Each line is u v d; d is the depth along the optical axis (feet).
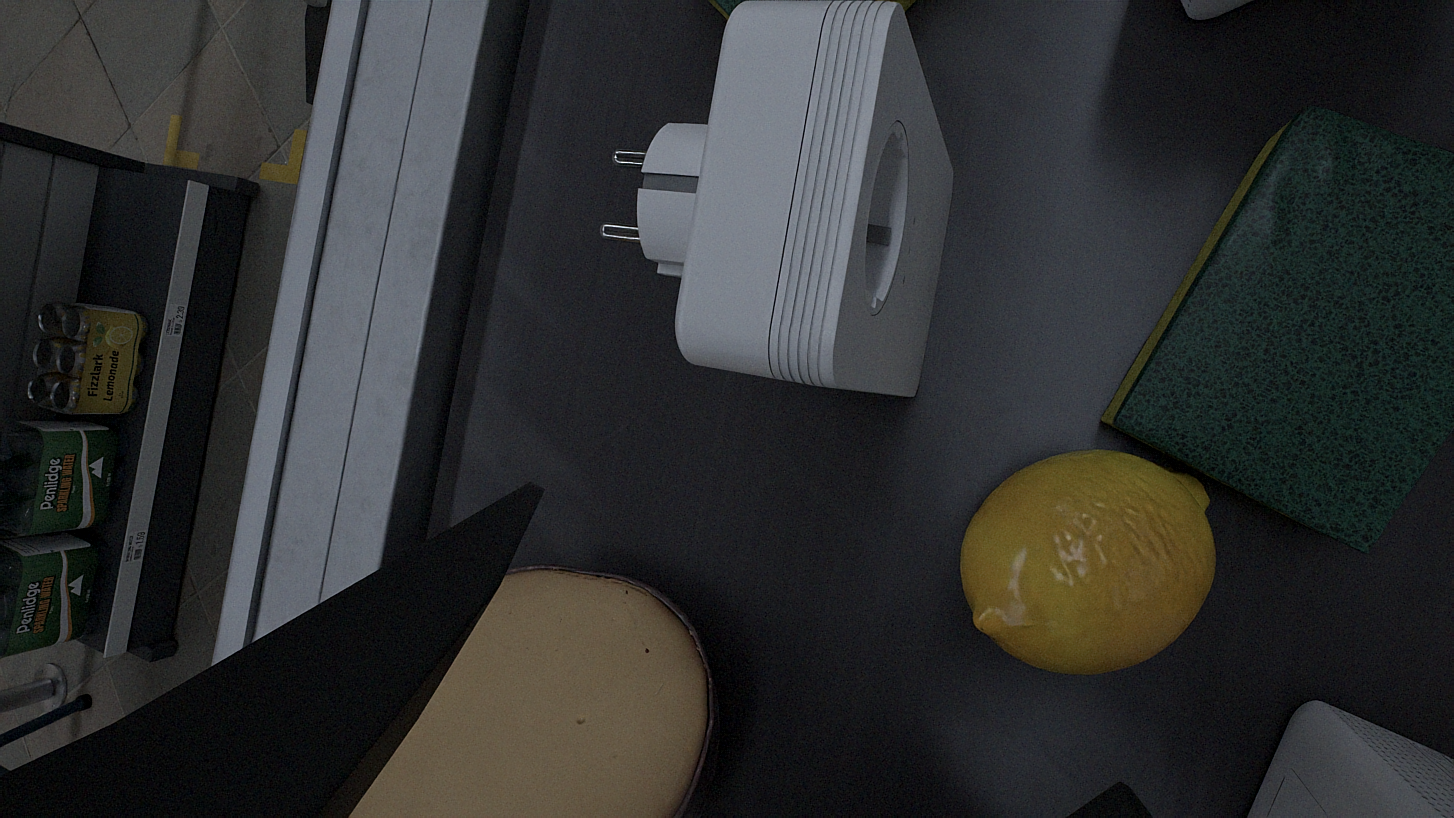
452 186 1.058
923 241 0.742
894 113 0.534
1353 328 0.659
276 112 5.162
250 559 1.148
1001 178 0.863
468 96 1.052
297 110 5.097
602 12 1.045
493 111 1.100
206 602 5.245
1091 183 0.831
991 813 0.847
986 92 0.871
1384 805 0.560
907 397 0.892
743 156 0.506
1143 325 0.810
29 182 4.798
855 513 0.908
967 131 0.877
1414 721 0.723
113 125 5.731
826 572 0.918
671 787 0.729
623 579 0.935
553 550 1.045
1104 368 0.822
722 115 0.511
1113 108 0.826
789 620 0.931
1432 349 0.642
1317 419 0.668
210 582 5.244
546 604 0.920
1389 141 0.652
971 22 0.879
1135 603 0.625
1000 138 0.865
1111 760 0.808
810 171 0.490
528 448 1.064
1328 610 0.747
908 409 0.891
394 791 0.763
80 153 4.957
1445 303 0.639
